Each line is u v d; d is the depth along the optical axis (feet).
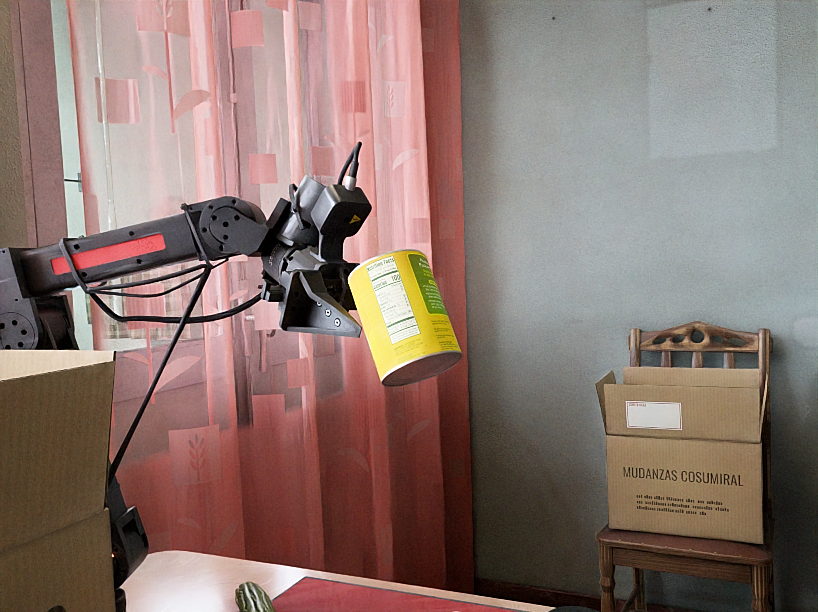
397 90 7.097
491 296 8.527
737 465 6.136
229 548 4.581
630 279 7.887
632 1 7.686
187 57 5.650
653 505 6.423
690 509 6.306
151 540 4.411
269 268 2.748
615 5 7.756
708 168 7.503
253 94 6.240
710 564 6.192
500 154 8.366
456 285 8.173
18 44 4.314
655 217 7.741
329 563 6.280
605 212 7.943
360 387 6.290
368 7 6.780
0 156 4.130
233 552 4.611
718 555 6.123
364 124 6.173
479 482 8.751
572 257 8.119
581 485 8.259
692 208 7.590
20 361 2.338
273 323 5.219
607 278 7.983
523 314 8.389
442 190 8.057
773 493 7.476
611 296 7.980
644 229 7.794
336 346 7.363
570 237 8.113
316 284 2.384
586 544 8.284
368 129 6.202
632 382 7.306
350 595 3.247
